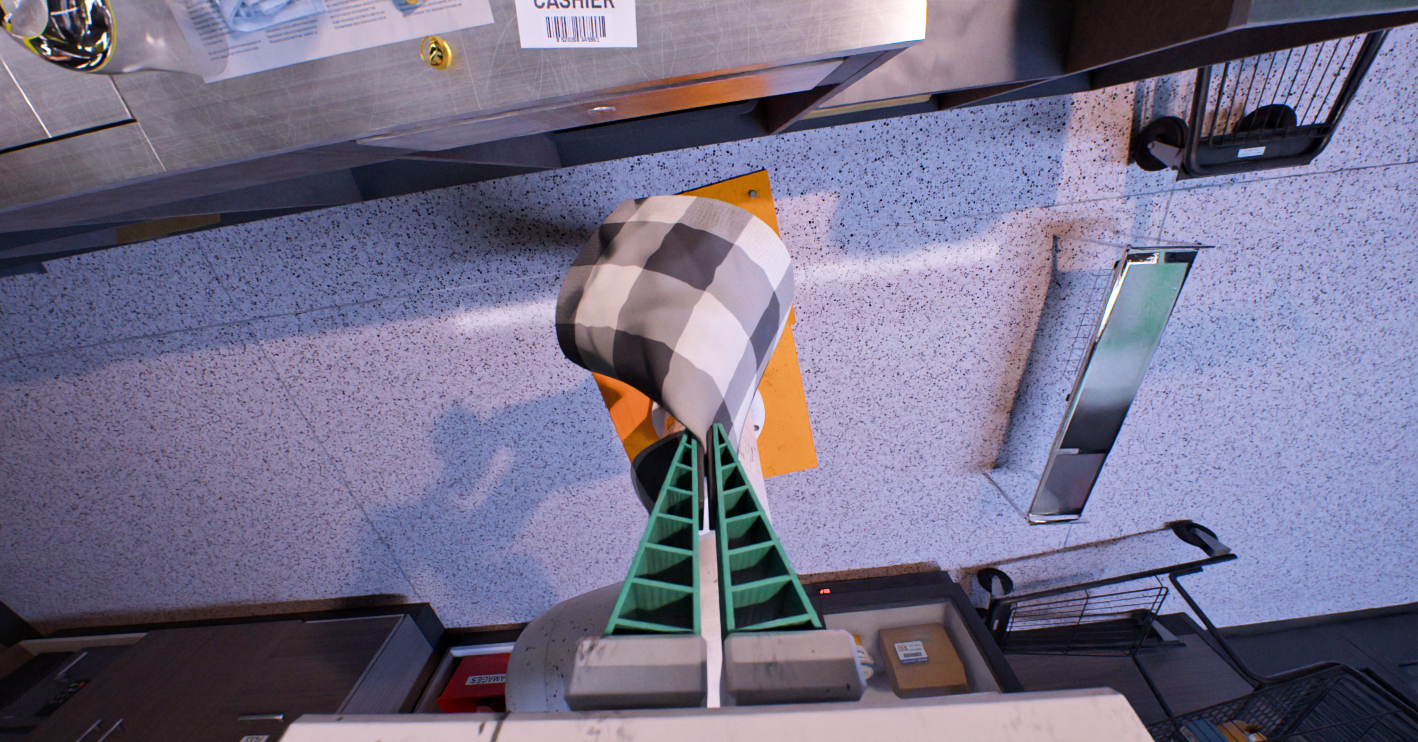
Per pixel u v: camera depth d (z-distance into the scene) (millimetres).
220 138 333
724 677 84
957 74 613
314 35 304
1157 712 1601
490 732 59
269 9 288
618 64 315
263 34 304
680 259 164
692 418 136
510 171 1008
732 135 978
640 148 989
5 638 1872
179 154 338
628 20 303
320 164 440
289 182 848
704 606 210
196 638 1726
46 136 330
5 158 336
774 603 105
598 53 312
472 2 298
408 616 1735
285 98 322
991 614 1634
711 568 225
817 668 80
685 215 178
